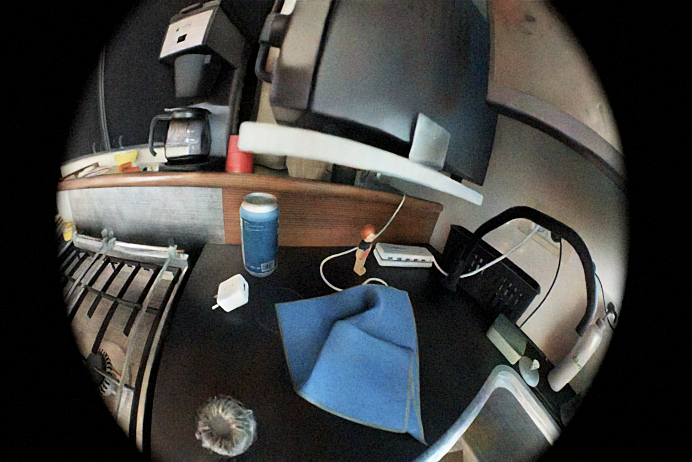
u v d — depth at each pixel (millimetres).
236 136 275
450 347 202
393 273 365
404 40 88
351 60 86
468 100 132
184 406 60
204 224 271
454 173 213
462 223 444
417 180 142
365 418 113
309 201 344
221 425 58
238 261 277
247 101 428
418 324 244
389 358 180
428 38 90
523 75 59
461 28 89
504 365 150
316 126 170
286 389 127
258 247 233
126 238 177
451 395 131
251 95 421
